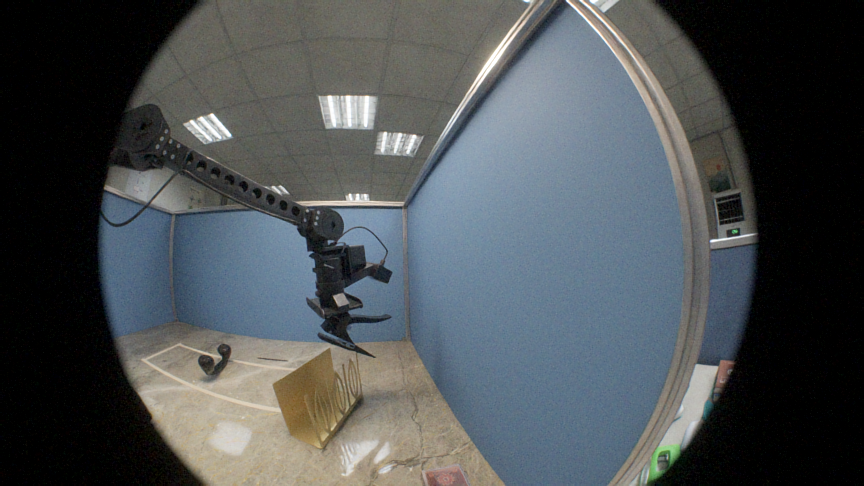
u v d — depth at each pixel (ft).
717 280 0.716
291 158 8.178
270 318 2.688
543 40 0.487
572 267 0.540
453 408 1.387
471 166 1.192
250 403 1.052
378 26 2.859
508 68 0.735
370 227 3.281
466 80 4.711
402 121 6.668
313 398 1.268
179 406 0.458
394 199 16.313
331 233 1.273
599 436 0.290
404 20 2.770
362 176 11.387
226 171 0.684
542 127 0.621
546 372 0.586
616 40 0.207
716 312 0.645
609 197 0.408
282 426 0.942
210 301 2.342
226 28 1.338
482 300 1.080
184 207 5.231
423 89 5.109
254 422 0.851
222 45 1.701
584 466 0.271
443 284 1.691
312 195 13.797
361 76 4.362
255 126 5.255
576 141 0.490
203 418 0.555
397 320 3.245
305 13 2.037
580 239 0.512
